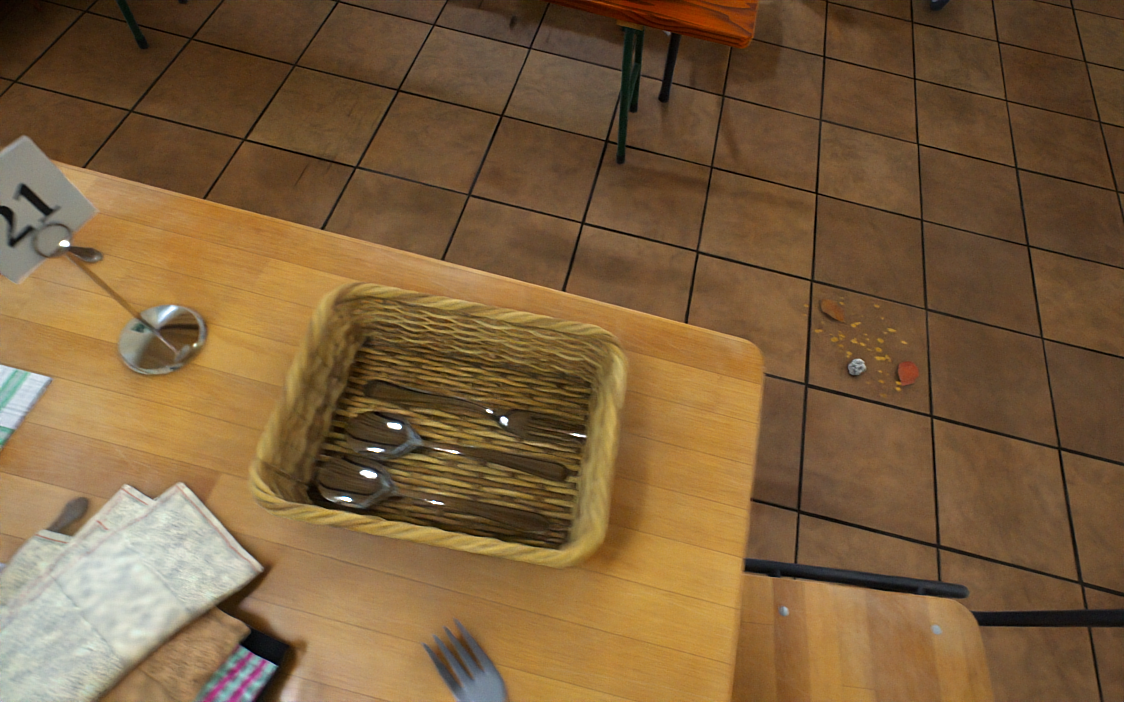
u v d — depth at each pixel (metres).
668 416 0.557
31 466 0.482
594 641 0.466
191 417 0.512
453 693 0.439
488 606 0.470
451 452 0.502
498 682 0.445
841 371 1.457
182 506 0.473
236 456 0.501
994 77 2.031
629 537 0.504
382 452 0.502
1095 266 1.693
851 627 0.761
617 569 0.492
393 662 0.446
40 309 0.541
